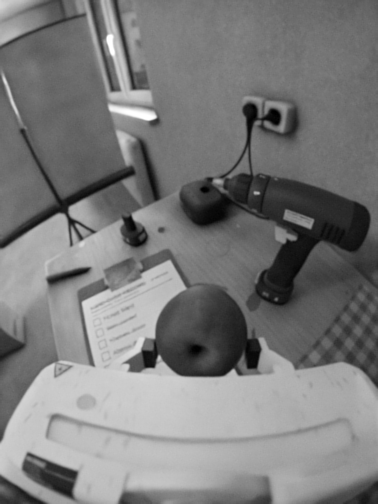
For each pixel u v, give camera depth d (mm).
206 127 667
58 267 479
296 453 54
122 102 1537
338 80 231
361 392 68
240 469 53
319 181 400
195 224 505
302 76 288
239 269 405
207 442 67
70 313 389
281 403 78
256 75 378
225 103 524
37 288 1468
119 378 101
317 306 327
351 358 253
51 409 75
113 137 1033
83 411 77
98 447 62
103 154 1066
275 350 295
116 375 103
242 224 484
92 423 72
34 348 1132
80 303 399
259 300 356
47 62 592
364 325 279
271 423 69
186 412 80
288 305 340
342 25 150
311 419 65
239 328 126
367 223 162
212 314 122
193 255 444
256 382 94
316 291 345
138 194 1535
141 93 1103
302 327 309
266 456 56
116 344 334
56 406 77
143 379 101
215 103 558
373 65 158
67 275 446
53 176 976
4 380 975
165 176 1264
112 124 981
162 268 427
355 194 329
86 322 368
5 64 478
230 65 417
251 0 235
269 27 261
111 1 706
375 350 245
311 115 328
